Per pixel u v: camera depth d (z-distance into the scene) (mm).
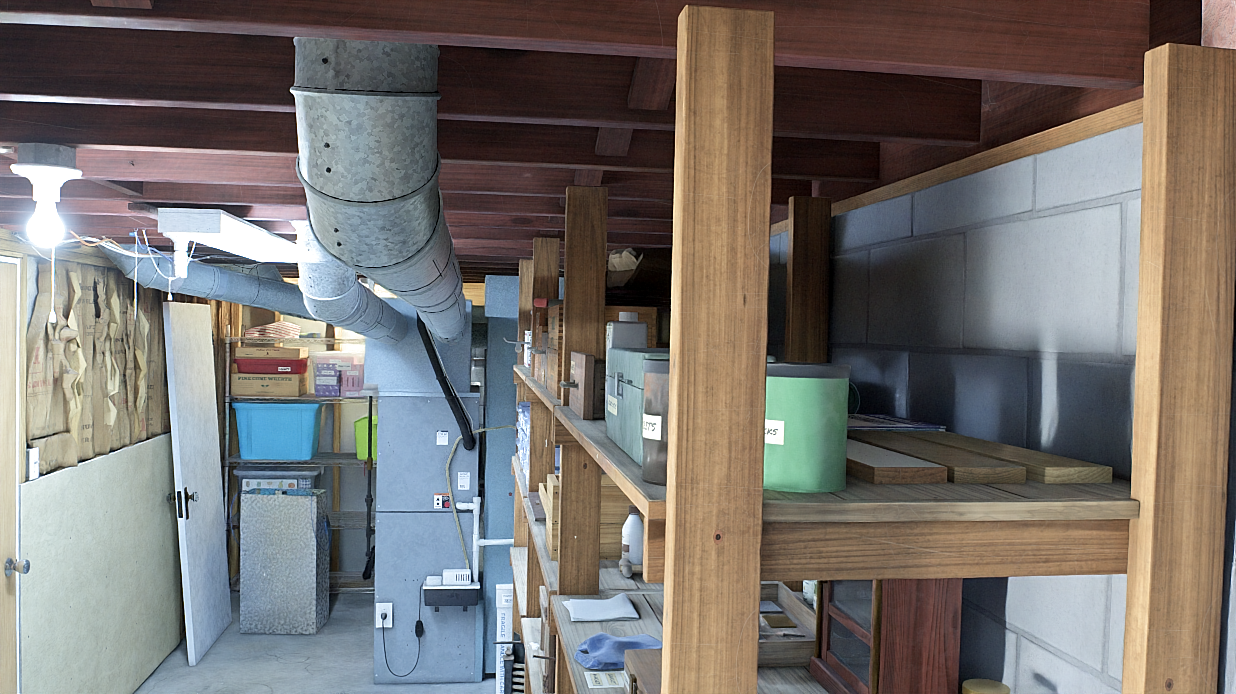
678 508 944
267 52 1421
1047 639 1365
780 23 1108
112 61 1392
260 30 1051
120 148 1797
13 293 3491
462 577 4987
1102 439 1256
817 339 2226
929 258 1756
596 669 1690
